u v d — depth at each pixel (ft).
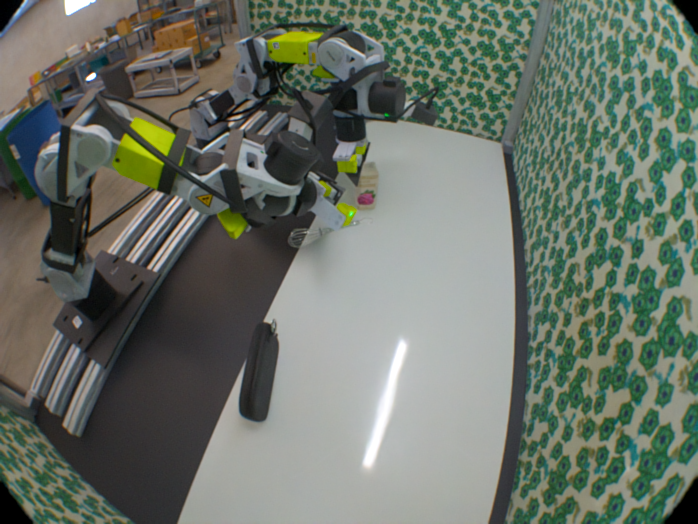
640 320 0.684
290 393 1.399
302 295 1.736
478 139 2.785
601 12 0.866
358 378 1.450
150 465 1.117
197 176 1.064
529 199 2.019
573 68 1.341
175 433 1.241
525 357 1.491
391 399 1.383
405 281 1.792
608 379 0.766
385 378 1.449
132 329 1.565
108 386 1.343
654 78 0.597
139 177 0.956
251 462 1.184
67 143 0.714
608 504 0.459
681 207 0.539
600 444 0.663
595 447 0.681
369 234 2.011
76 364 1.329
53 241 1.002
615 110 0.931
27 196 6.697
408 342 1.563
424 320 1.639
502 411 1.314
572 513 0.597
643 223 0.747
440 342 1.559
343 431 1.291
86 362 1.411
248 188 1.140
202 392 1.386
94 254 5.383
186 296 1.729
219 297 1.731
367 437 1.273
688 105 0.429
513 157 2.586
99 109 0.845
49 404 1.116
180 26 10.626
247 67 1.528
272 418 1.321
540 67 1.946
